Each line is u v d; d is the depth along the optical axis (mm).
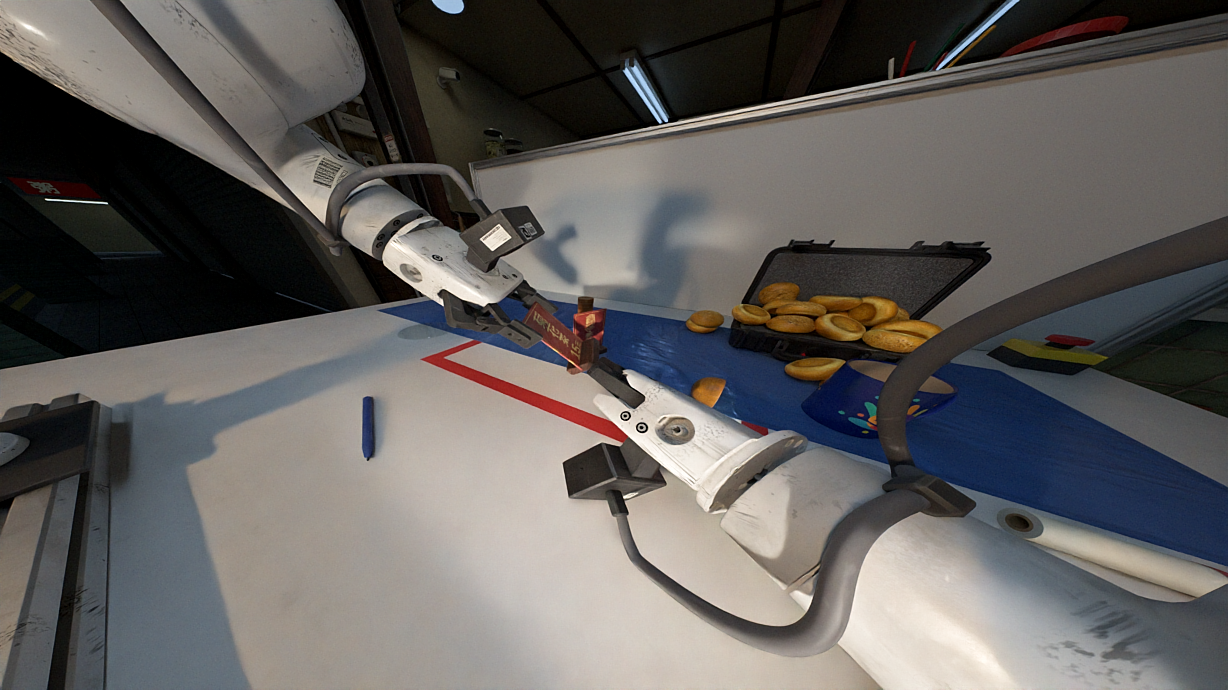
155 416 300
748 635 82
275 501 206
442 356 460
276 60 118
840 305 437
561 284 989
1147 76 314
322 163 167
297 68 125
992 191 412
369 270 1862
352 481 224
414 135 1040
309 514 197
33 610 125
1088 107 341
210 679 124
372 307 770
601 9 1444
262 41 113
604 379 178
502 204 910
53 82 98
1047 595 57
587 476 162
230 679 124
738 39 1644
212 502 205
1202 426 308
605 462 159
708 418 121
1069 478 236
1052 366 428
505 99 2255
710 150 553
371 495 212
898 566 68
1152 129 329
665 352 489
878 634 65
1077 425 306
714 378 316
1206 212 342
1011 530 189
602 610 148
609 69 1940
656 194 652
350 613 146
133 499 206
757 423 301
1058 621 53
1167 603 57
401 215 191
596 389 366
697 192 607
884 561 69
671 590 108
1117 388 388
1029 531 181
